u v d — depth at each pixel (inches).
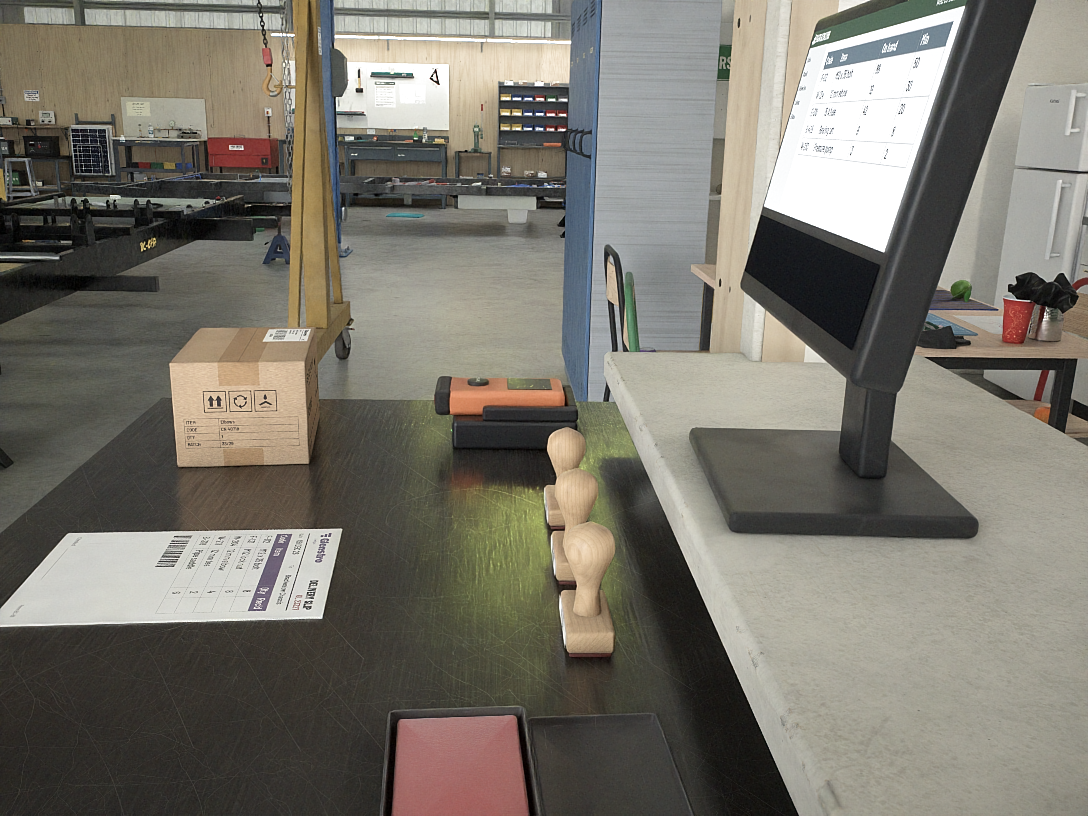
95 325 237.41
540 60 576.43
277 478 35.63
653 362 40.52
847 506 23.99
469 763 19.17
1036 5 189.70
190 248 377.86
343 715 21.58
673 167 147.10
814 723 16.17
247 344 38.51
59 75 567.38
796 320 24.49
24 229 218.48
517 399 39.33
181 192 426.58
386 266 343.02
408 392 185.25
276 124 579.75
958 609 20.14
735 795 19.29
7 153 558.53
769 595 20.56
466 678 23.12
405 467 37.05
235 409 36.19
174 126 576.72
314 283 177.38
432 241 416.62
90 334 227.66
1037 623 19.64
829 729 16.02
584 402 46.22
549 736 20.81
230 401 36.08
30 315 247.32
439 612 26.19
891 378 19.85
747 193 43.53
